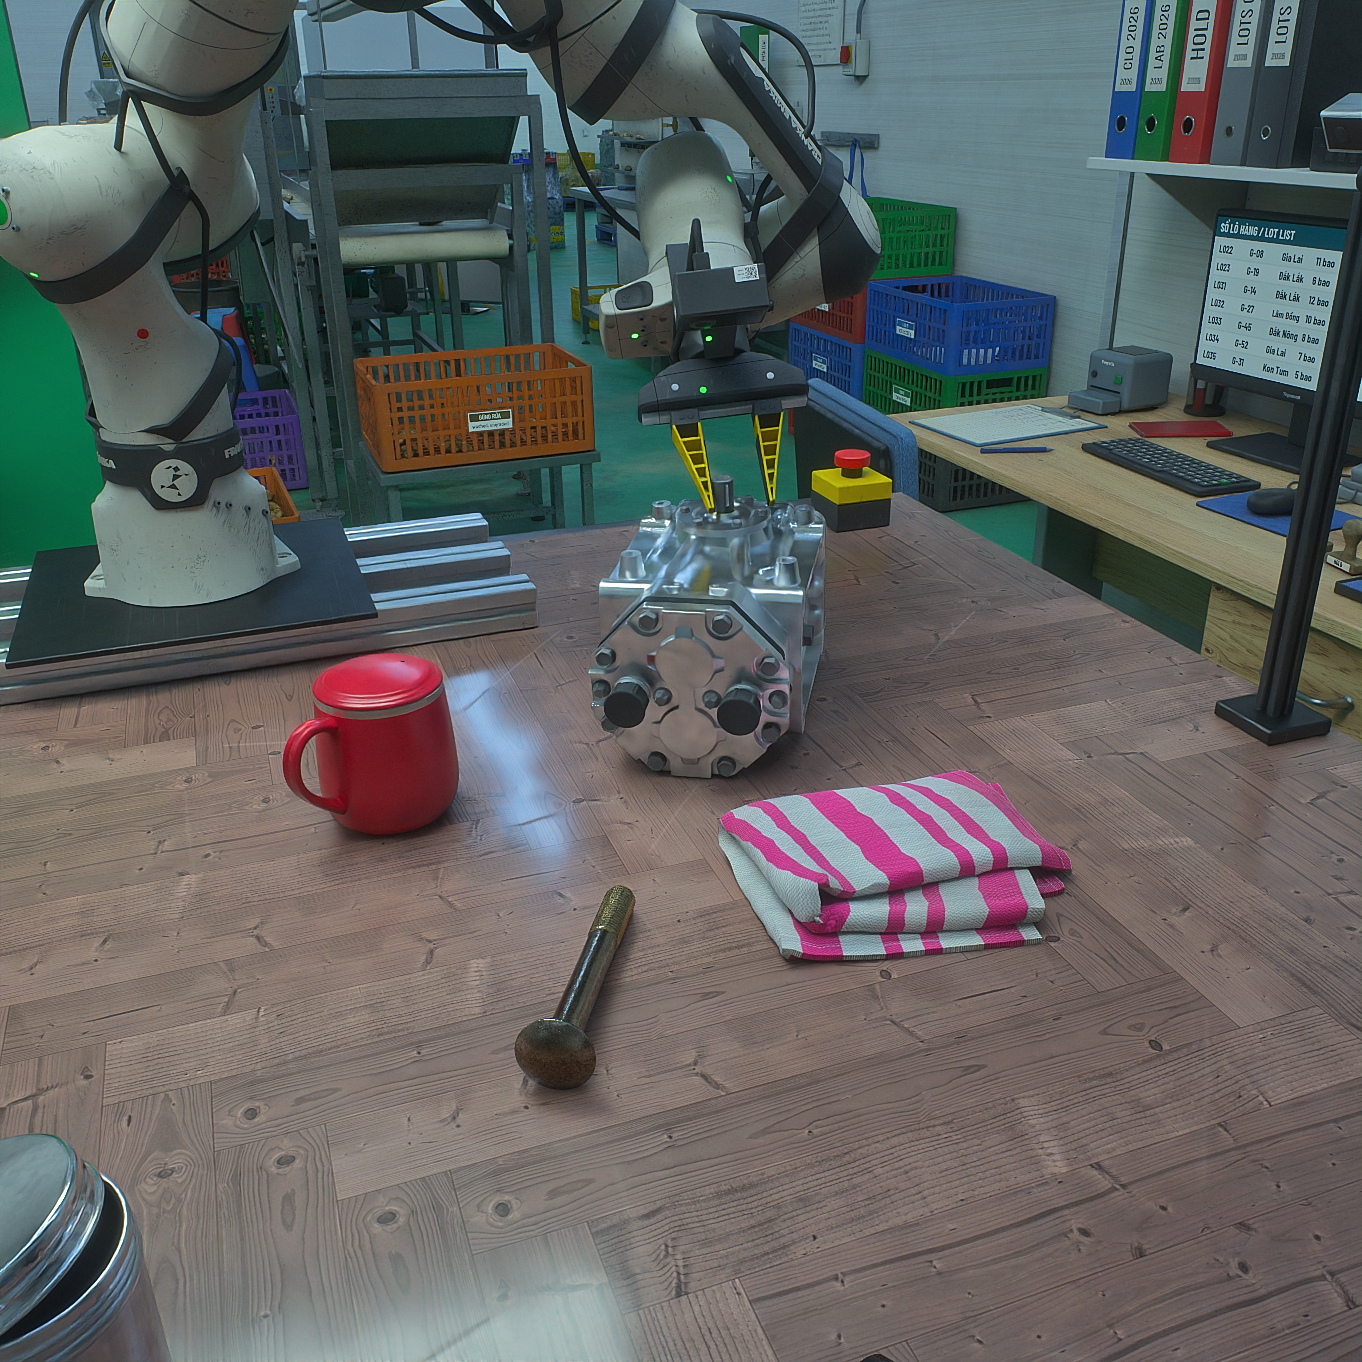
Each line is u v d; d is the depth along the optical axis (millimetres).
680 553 964
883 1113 628
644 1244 559
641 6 943
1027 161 4370
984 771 938
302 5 5269
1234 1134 613
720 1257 552
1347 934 754
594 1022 692
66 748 990
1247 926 763
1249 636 1819
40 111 20058
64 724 1028
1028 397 4411
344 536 1304
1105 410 2644
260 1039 683
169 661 1098
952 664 1111
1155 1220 567
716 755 921
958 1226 566
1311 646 1717
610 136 7772
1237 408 2676
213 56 936
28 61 19754
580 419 3596
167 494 1099
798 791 915
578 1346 514
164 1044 680
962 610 1224
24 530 2196
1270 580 1774
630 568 955
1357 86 2134
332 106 3491
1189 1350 509
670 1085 648
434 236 4131
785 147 1019
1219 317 2424
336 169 3831
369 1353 512
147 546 1119
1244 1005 698
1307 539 925
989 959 737
